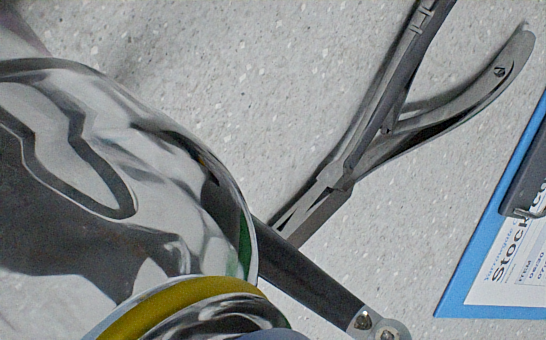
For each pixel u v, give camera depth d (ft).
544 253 2.540
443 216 2.163
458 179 2.143
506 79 2.013
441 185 2.107
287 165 1.740
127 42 1.398
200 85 1.524
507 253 2.403
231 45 1.534
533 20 2.087
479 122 2.107
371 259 2.041
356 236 1.971
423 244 2.155
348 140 1.828
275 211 1.769
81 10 1.325
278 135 1.692
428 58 1.892
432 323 2.325
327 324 2.029
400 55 1.778
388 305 2.160
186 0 1.438
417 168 2.019
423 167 2.032
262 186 1.718
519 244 2.426
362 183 1.912
